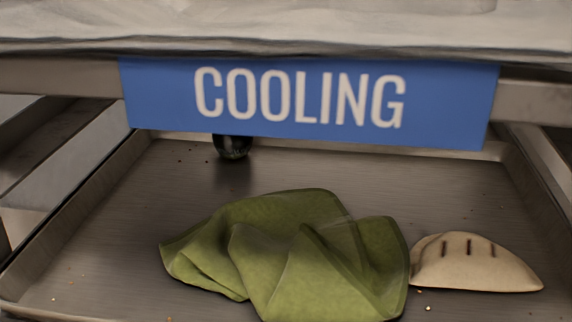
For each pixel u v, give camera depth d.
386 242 0.407
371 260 0.400
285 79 0.249
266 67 0.247
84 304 0.359
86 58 0.268
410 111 0.247
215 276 0.365
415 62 0.234
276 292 0.343
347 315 0.333
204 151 0.579
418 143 0.254
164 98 0.266
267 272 0.363
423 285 0.371
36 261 0.388
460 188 0.503
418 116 0.247
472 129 0.246
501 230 0.438
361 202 0.480
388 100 0.246
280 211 0.458
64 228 0.427
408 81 0.239
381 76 0.240
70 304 0.359
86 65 0.267
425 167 0.543
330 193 0.492
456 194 0.493
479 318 0.345
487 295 0.366
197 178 0.522
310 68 0.244
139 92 0.266
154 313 0.351
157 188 0.504
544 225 0.433
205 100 0.262
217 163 0.552
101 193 0.488
